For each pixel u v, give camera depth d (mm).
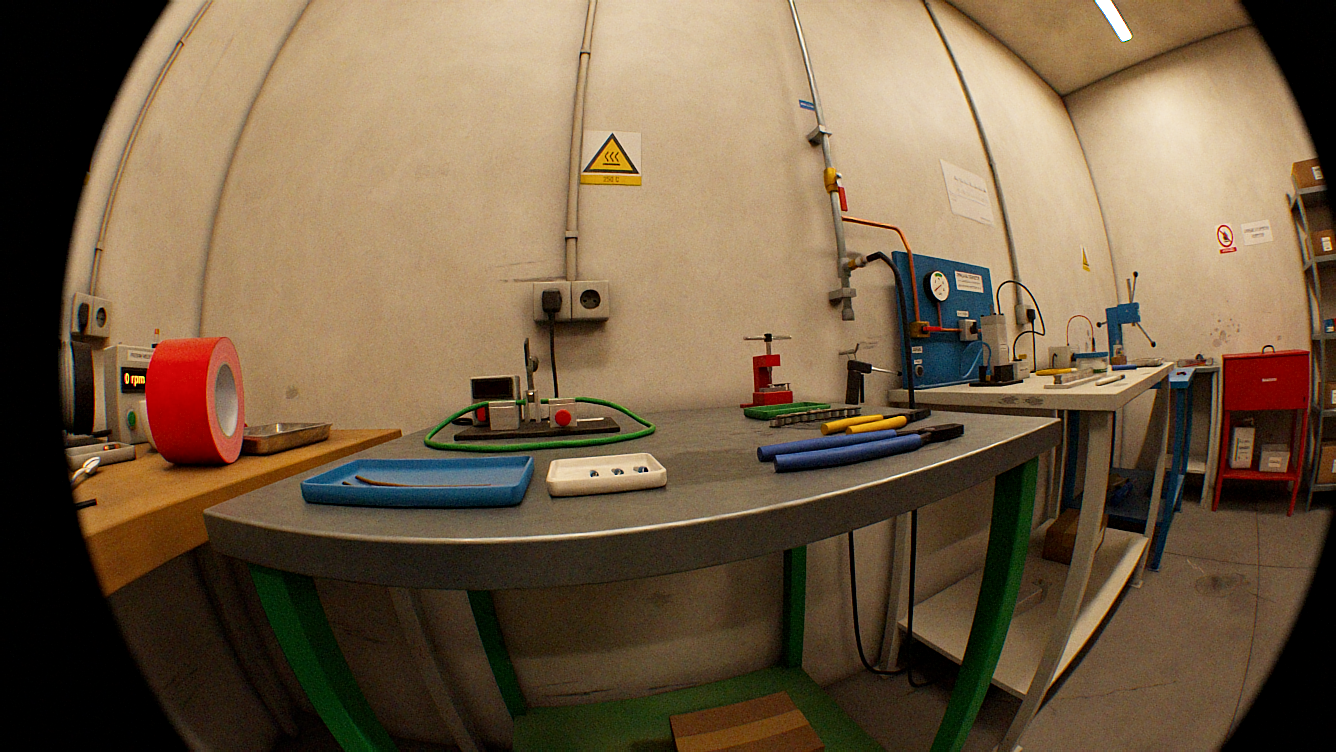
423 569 152
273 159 506
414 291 662
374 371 629
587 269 776
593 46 785
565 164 765
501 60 713
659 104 834
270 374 529
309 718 392
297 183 546
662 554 191
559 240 759
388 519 171
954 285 1028
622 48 808
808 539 218
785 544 213
